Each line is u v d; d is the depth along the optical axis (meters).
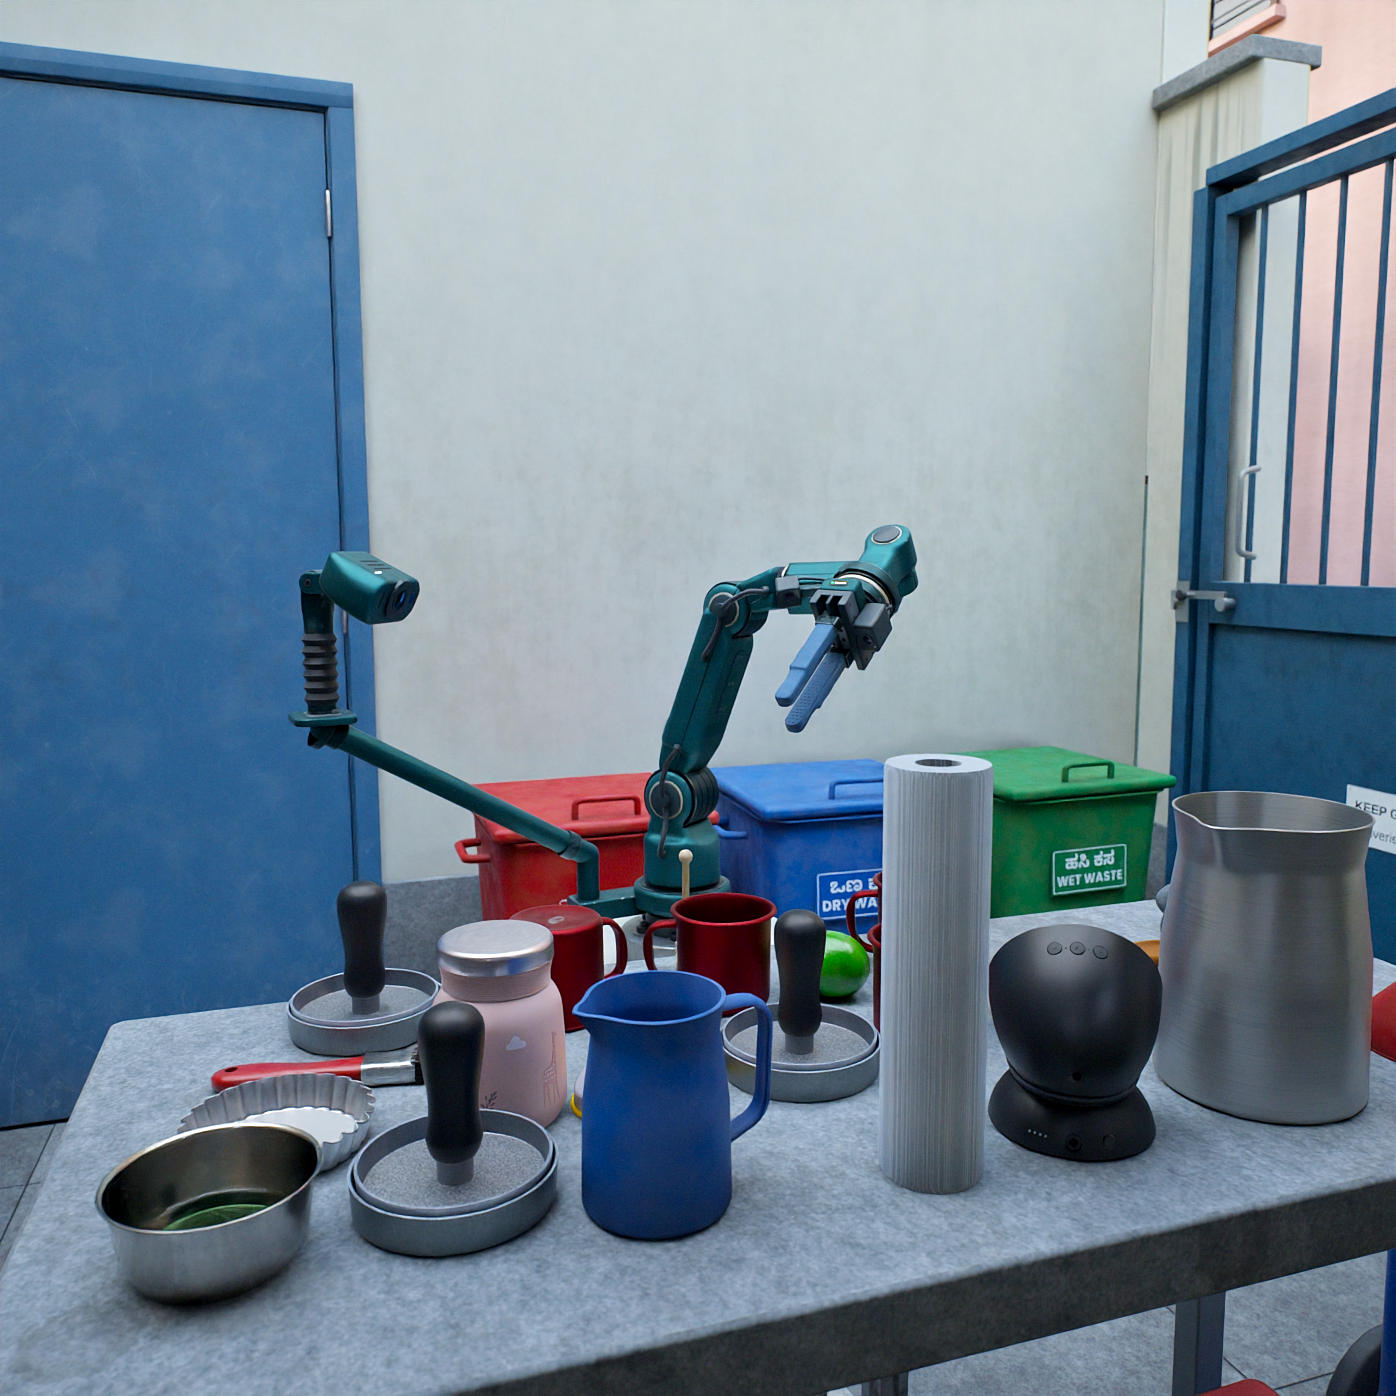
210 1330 0.570
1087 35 2.958
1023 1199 0.684
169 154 2.328
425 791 2.628
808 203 2.769
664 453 2.722
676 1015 0.708
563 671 2.700
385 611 1.127
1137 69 3.015
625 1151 0.638
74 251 2.294
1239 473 2.672
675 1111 0.637
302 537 2.484
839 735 2.944
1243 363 2.813
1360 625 2.440
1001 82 2.896
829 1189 0.695
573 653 2.703
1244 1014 0.772
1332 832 0.751
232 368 2.406
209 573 2.433
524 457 2.620
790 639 2.873
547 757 2.709
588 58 2.572
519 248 2.568
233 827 2.502
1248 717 2.771
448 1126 0.665
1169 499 3.076
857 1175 0.711
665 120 2.640
